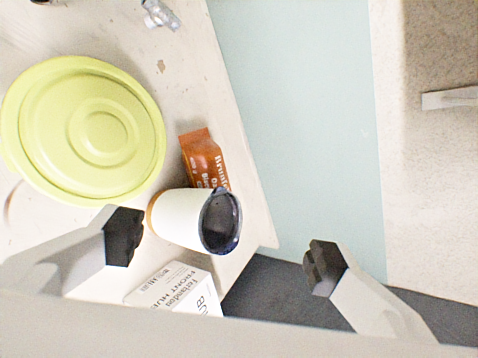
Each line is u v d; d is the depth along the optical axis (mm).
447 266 380
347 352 54
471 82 262
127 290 326
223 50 401
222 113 448
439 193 334
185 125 405
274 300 504
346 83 327
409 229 384
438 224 356
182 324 52
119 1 315
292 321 454
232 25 372
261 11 339
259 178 503
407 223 380
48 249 70
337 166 395
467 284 378
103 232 82
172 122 384
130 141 293
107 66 272
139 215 93
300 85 362
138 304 303
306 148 409
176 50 389
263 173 490
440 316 389
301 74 353
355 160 374
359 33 292
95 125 257
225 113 445
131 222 88
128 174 288
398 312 77
